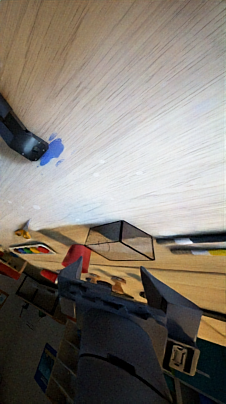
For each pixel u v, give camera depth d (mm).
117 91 140
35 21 130
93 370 98
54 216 367
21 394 2365
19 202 395
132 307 131
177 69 115
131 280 444
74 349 2156
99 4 109
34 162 259
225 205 172
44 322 3165
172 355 131
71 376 2078
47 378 2278
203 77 112
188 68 112
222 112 121
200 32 99
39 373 2418
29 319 3547
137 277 411
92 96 152
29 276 4364
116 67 129
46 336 2867
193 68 111
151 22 105
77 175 238
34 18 129
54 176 263
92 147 192
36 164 261
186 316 122
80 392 92
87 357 109
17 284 4109
